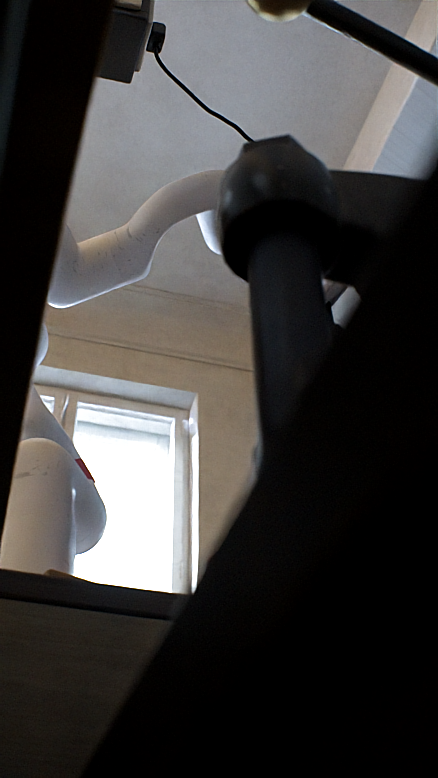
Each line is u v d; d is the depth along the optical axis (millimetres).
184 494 4204
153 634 688
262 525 160
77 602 685
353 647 148
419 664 128
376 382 121
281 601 142
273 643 148
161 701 214
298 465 147
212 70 3569
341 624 141
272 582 148
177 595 715
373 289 128
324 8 634
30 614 669
